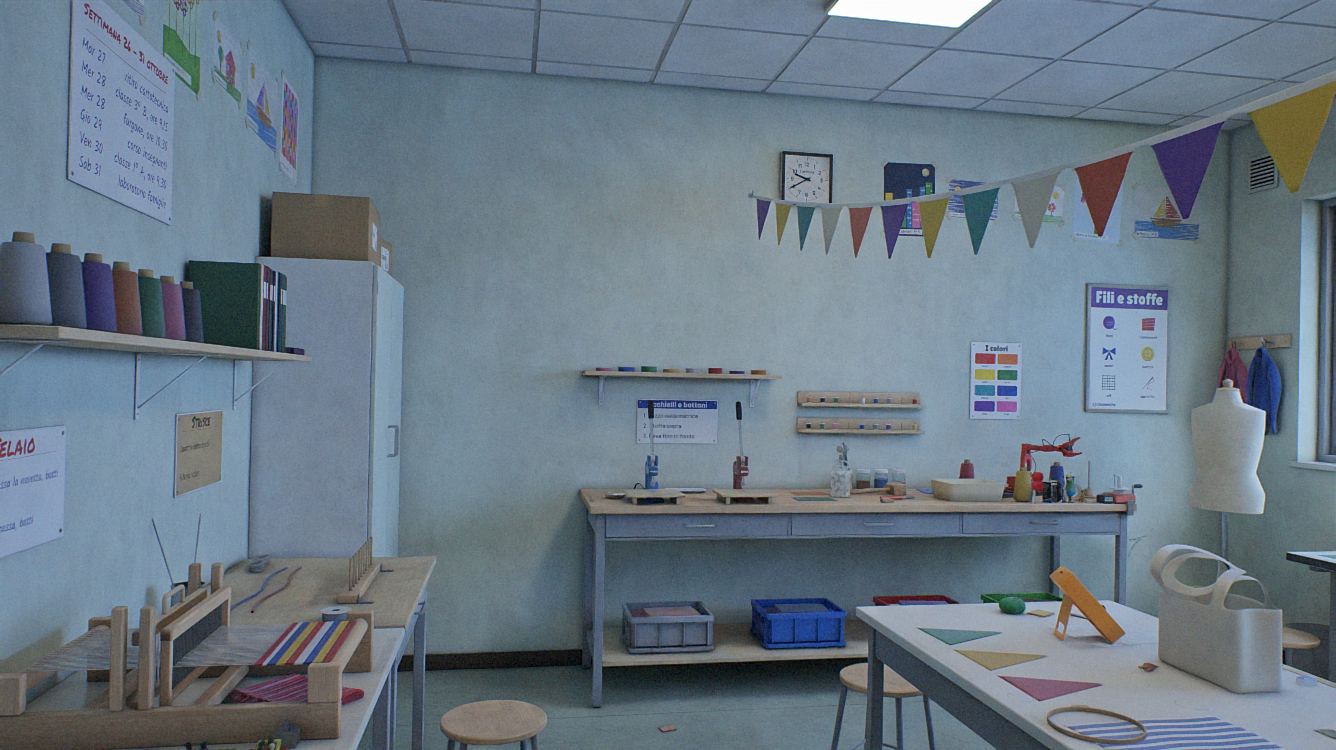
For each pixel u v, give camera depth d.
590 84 4.602
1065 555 5.083
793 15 3.761
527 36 4.056
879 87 4.642
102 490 2.200
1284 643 3.635
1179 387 5.217
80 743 1.642
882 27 3.870
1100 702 2.016
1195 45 3.996
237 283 2.729
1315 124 1.799
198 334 2.385
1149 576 5.179
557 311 4.570
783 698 4.155
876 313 4.881
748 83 4.622
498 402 4.515
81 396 2.082
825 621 4.287
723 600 4.723
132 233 2.339
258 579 3.054
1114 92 4.646
